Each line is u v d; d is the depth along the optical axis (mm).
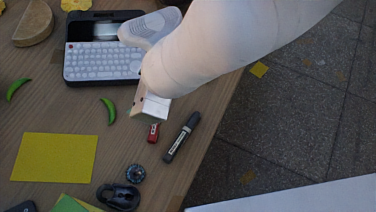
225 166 1543
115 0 862
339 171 1569
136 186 610
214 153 1573
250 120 1682
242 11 226
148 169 629
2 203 577
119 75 705
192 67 317
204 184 1491
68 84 701
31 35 747
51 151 633
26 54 750
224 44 242
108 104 684
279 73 1854
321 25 2081
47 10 788
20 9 822
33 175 606
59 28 798
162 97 419
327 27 2075
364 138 1673
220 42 243
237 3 227
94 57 718
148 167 631
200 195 1463
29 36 745
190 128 663
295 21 256
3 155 623
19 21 801
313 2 248
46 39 777
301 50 1957
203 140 669
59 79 721
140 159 638
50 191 594
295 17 254
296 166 1567
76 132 658
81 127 665
